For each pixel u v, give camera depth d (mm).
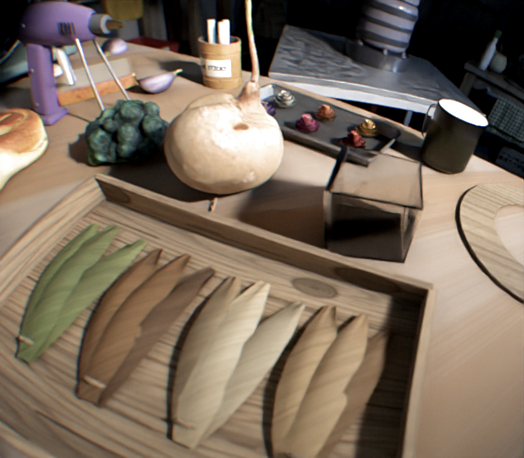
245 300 146
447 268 280
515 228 396
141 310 95
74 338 64
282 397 127
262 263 175
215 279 146
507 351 253
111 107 137
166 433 83
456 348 228
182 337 114
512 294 302
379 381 175
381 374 179
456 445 176
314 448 122
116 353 77
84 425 51
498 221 384
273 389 134
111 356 74
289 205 222
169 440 82
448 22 3286
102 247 92
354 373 159
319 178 262
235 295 145
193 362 105
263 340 140
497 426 200
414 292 220
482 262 305
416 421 149
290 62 399
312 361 147
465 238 320
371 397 165
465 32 3245
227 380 113
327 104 334
